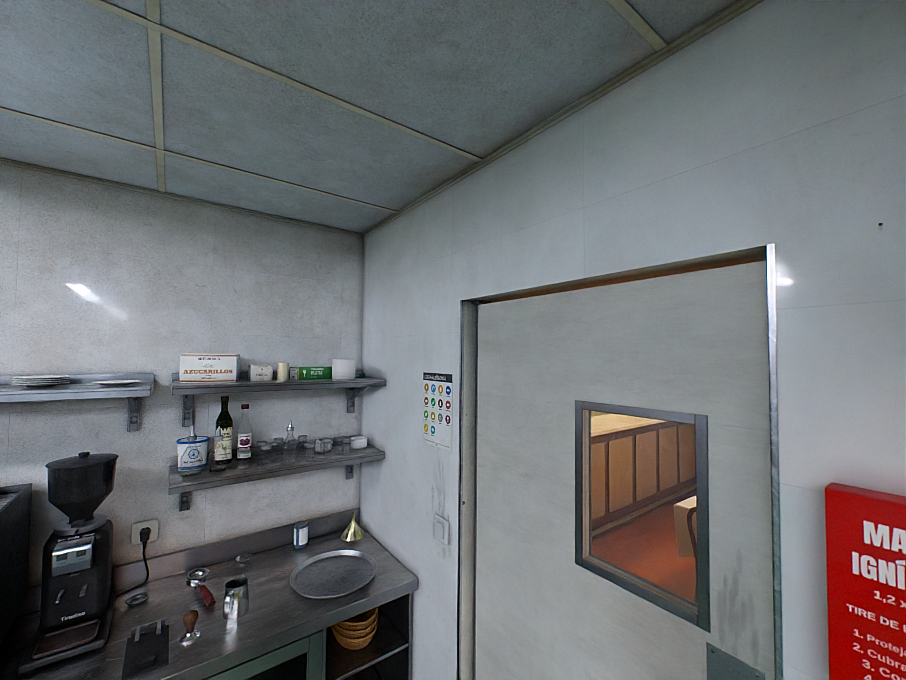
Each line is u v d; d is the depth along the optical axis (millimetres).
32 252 1414
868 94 606
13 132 1206
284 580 1591
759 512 746
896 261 578
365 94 1014
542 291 1231
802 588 652
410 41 841
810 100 662
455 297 1473
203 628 1309
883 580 545
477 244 1376
